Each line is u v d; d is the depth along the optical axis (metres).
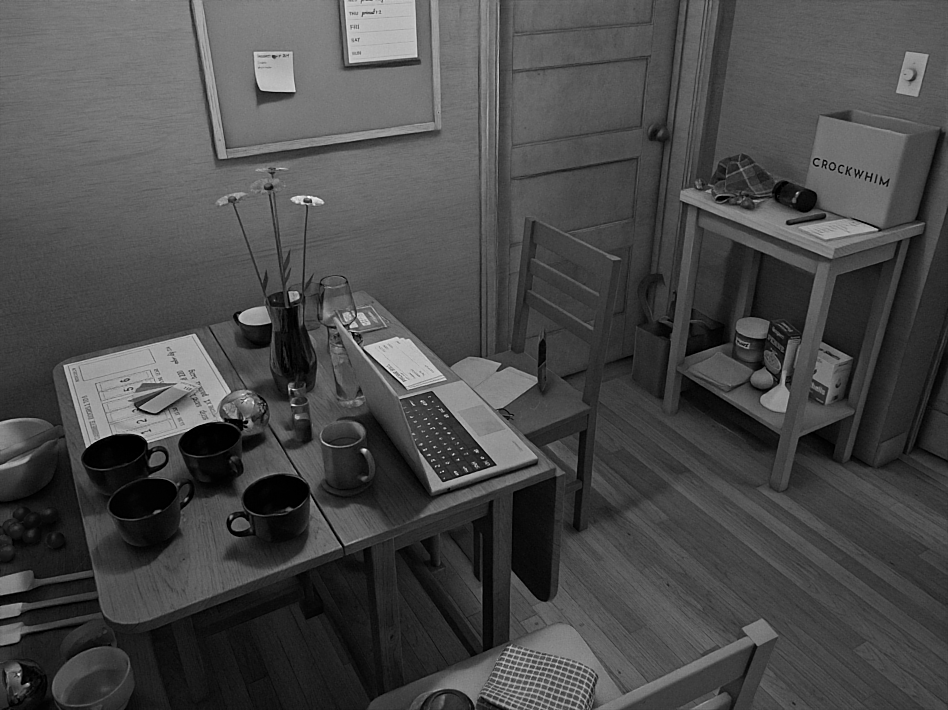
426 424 1.561
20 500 1.838
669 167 2.966
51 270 1.968
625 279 3.161
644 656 2.001
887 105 2.323
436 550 2.024
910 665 1.973
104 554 1.271
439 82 2.254
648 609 2.137
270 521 1.241
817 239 2.181
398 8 2.098
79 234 1.965
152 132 1.952
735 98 2.803
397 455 1.499
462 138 2.391
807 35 2.495
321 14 2.022
